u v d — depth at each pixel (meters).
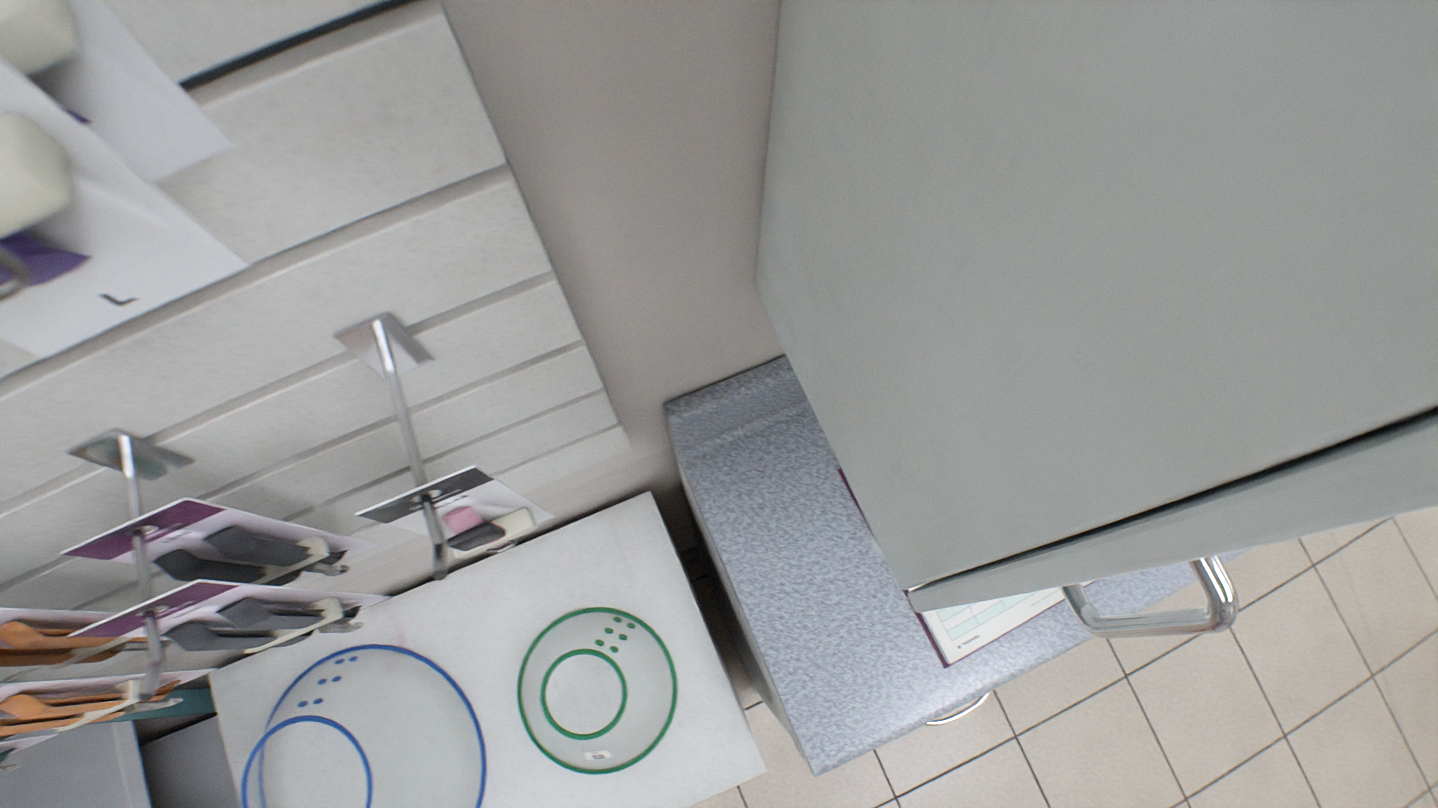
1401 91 0.083
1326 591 1.579
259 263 0.258
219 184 0.208
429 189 0.253
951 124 0.190
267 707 0.760
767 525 0.689
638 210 0.352
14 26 0.103
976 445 0.253
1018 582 0.267
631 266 0.398
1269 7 0.096
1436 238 0.086
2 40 0.104
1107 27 0.127
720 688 0.776
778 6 0.265
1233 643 1.544
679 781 0.748
